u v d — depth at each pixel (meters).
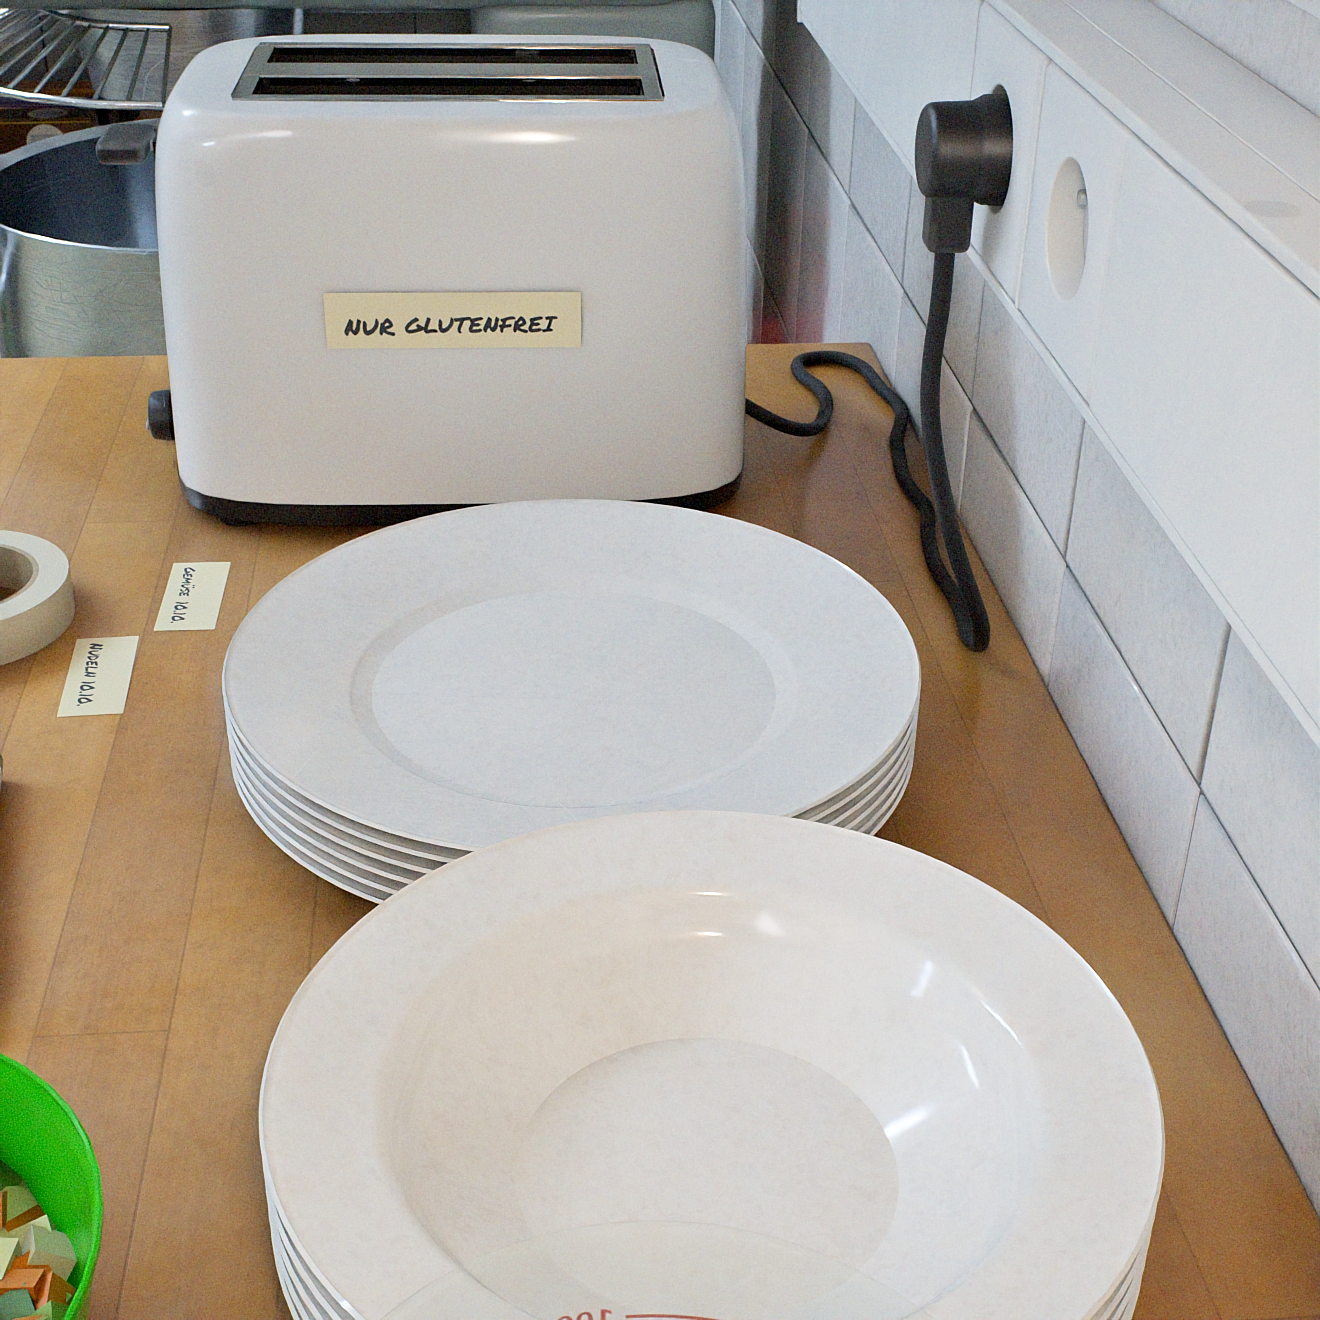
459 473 0.867
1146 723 0.665
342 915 0.642
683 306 0.840
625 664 0.716
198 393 0.852
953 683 0.778
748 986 0.541
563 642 0.730
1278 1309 0.506
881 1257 0.465
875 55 0.822
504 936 0.529
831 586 0.746
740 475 0.910
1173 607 0.635
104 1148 0.548
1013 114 0.618
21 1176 0.494
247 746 0.636
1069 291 0.580
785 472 0.949
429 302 0.824
